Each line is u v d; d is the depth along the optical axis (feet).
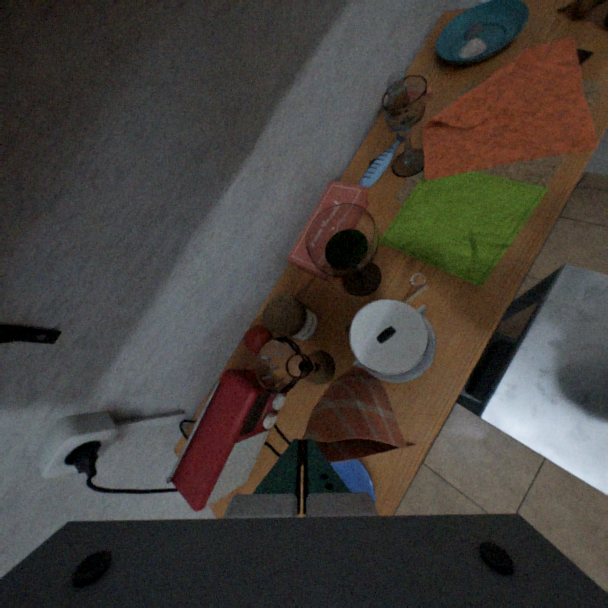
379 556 0.176
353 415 0.637
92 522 0.202
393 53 1.794
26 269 0.810
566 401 1.269
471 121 1.538
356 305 1.522
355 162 1.866
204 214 1.209
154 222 1.049
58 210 0.807
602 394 1.225
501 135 1.448
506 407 1.357
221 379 1.263
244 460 1.304
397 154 1.733
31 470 1.108
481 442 3.186
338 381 0.854
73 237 0.866
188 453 1.207
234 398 1.195
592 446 1.187
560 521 2.722
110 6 0.706
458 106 1.572
